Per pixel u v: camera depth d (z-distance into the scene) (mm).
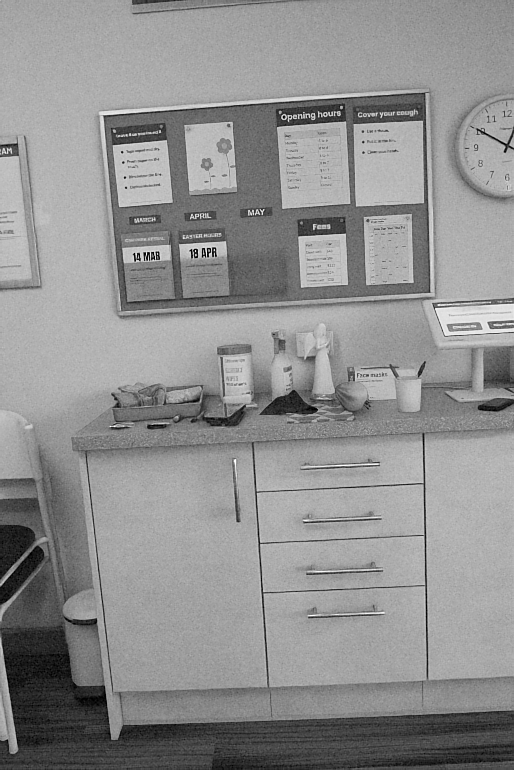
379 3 1900
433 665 1739
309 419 1631
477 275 2019
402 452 1647
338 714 1841
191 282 2029
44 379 2115
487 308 1798
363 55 1925
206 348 2082
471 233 1999
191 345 2082
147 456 1669
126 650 1759
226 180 1981
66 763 1723
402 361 2070
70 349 2096
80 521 2190
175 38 1933
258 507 1682
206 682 1768
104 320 2078
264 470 1665
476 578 1696
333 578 1707
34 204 2025
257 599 1723
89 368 2104
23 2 1929
